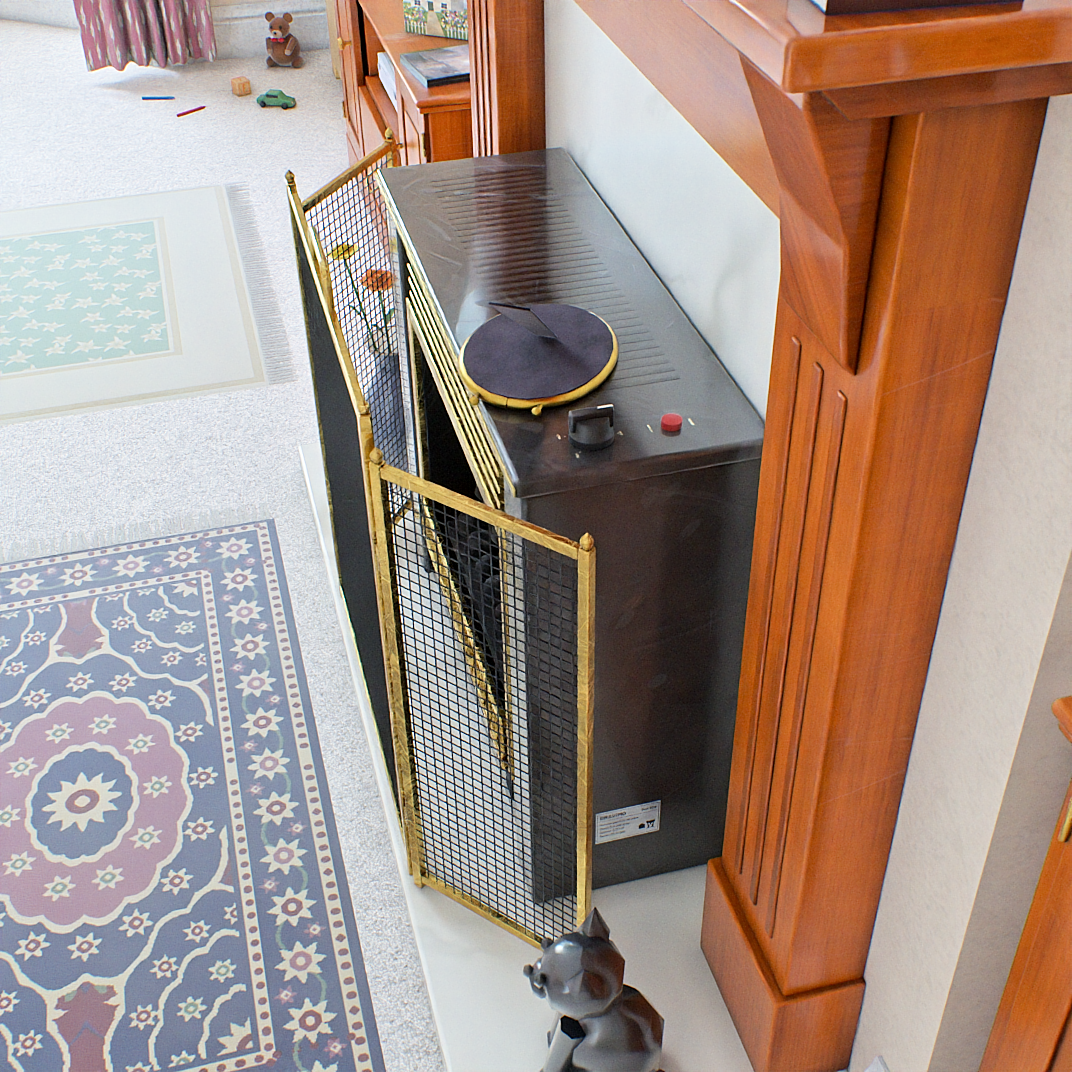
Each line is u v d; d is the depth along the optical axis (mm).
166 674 2004
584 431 1275
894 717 1144
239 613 2107
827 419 1022
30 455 2457
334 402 1592
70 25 4263
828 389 1011
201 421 2535
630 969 1555
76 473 2412
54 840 1768
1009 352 928
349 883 1715
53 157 3493
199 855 1745
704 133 1163
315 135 3580
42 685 1990
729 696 1498
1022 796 1047
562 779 1372
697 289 1444
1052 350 880
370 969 1618
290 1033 1548
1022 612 969
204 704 1955
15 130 3636
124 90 3852
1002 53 742
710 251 1388
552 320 1444
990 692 1032
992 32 733
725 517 1345
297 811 1799
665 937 1587
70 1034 1551
